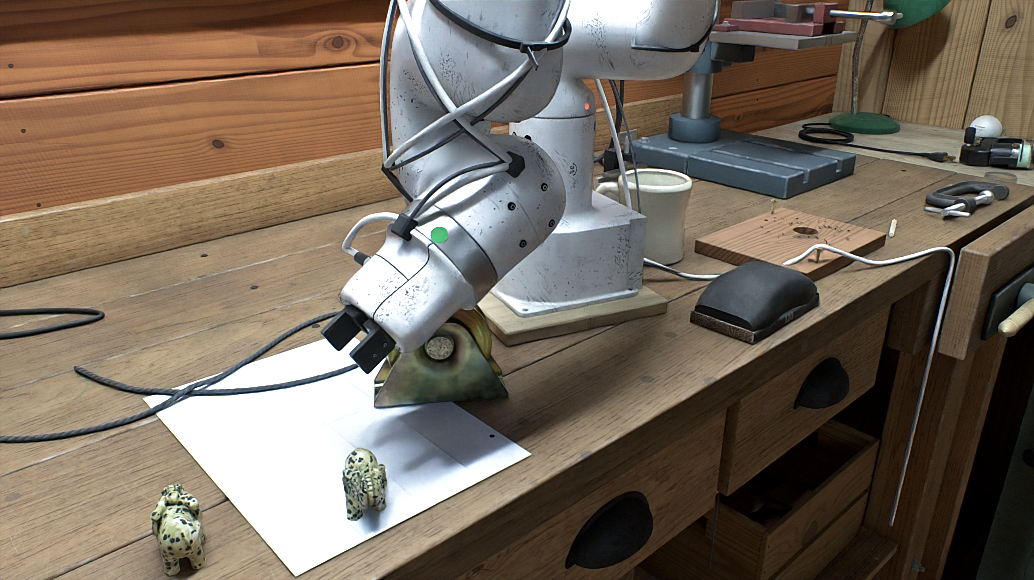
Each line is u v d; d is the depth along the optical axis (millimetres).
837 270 880
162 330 730
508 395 629
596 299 756
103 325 739
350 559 459
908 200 1130
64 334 721
